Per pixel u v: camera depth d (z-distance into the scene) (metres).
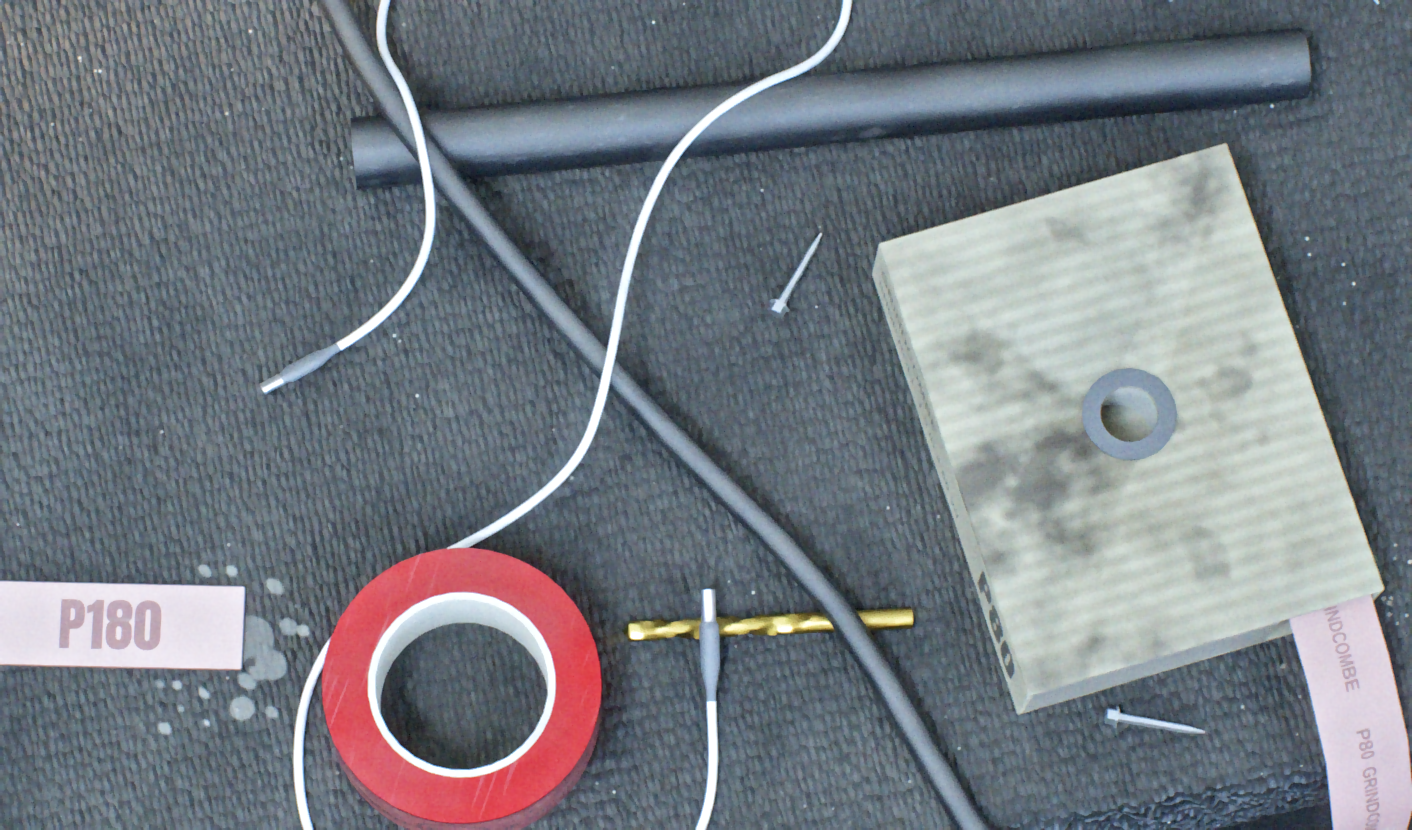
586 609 1.903
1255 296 1.889
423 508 1.914
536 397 1.927
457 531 1.912
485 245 1.904
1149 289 1.890
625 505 1.915
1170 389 1.878
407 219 1.948
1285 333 1.885
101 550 1.909
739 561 1.909
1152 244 1.895
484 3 1.974
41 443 1.922
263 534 1.912
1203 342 1.884
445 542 1.911
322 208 1.950
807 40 1.970
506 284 1.941
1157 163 1.904
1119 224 1.897
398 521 1.913
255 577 1.906
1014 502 1.866
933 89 1.930
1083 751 1.888
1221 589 1.856
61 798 1.881
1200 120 1.961
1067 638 1.851
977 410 1.876
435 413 1.927
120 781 1.884
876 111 1.930
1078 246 1.895
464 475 1.919
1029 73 1.932
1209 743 1.889
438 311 1.937
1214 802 1.896
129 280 1.941
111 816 1.880
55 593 1.900
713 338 1.935
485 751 1.888
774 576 1.908
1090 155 1.956
